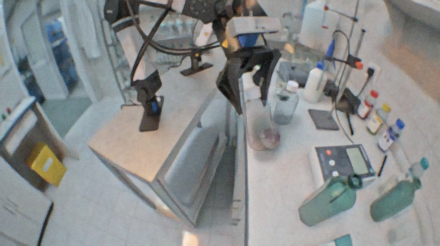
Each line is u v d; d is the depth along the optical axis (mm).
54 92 2111
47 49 1481
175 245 821
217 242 857
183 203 902
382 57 393
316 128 447
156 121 493
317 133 434
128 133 461
